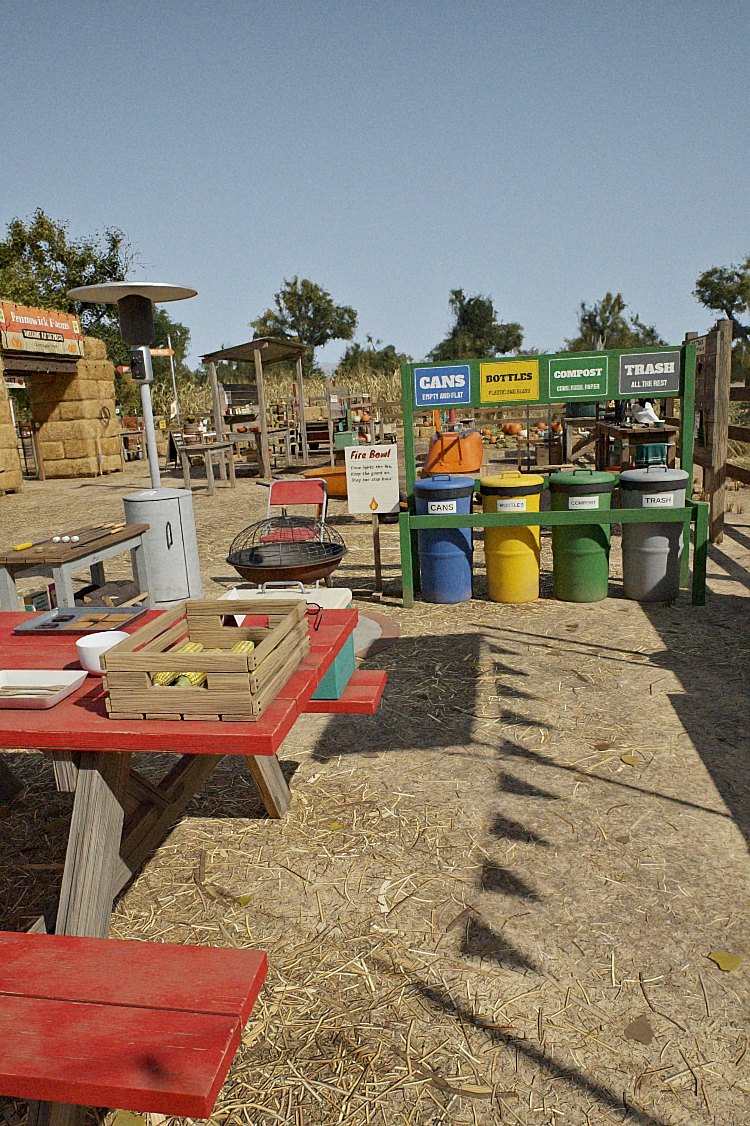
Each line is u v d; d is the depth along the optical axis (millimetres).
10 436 13452
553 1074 1440
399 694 3338
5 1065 995
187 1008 1073
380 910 1932
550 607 4538
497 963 1729
